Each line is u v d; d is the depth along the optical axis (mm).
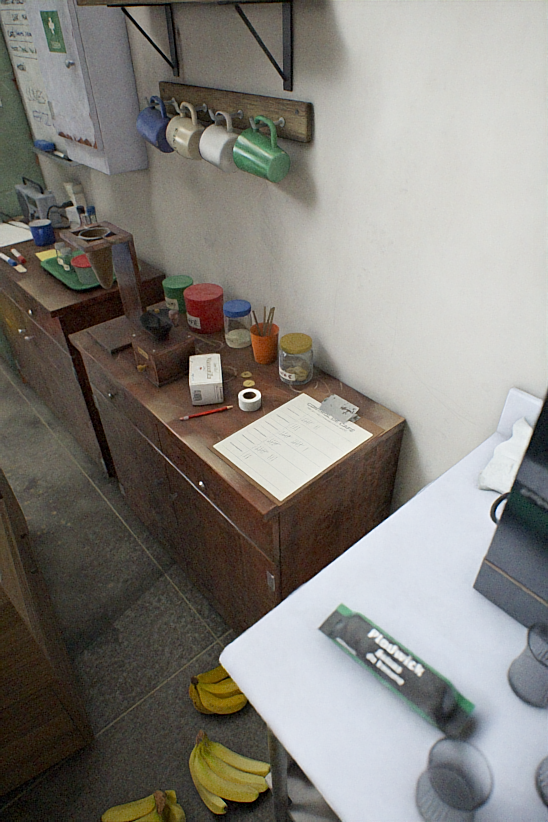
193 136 1207
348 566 759
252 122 1020
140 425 1403
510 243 828
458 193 859
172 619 1665
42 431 2418
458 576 742
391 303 1072
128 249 1333
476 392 1002
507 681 627
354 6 861
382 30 842
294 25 968
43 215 2105
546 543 586
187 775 1328
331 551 1248
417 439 1184
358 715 601
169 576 1791
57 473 2199
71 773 1338
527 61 704
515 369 916
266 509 977
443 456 1143
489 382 969
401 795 540
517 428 909
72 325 1659
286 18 968
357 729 590
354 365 1244
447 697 573
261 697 622
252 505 990
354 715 601
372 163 964
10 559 1352
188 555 1592
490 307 902
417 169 898
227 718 1432
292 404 1222
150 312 1288
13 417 2506
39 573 1658
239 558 1238
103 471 2090
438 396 1080
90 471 2203
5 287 2047
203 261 1579
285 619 696
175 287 1545
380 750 573
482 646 661
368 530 1338
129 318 1534
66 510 2036
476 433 1044
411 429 1185
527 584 635
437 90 814
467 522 817
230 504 1133
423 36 796
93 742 1393
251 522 1084
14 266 1865
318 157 1058
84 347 1457
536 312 843
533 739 578
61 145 2008
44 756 1277
